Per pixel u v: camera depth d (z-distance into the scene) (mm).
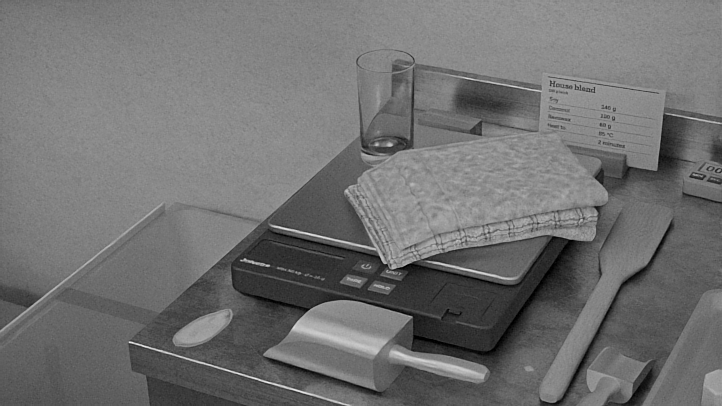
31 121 2305
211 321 1492
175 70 2118
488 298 1453
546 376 1370
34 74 2255
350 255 1533
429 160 1597
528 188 1534
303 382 1395
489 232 1500
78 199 2336
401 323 1411
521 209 1506
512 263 1488
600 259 1562
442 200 1516
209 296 1536
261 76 2050
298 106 2044
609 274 1524
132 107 2191
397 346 1375
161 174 2226
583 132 1761
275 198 2141
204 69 2092
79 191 2326
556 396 1348
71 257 2406
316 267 1515
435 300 1452
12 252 2470
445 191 1533
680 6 1713
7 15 2224
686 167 1767
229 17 2029
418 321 1439
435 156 1606
